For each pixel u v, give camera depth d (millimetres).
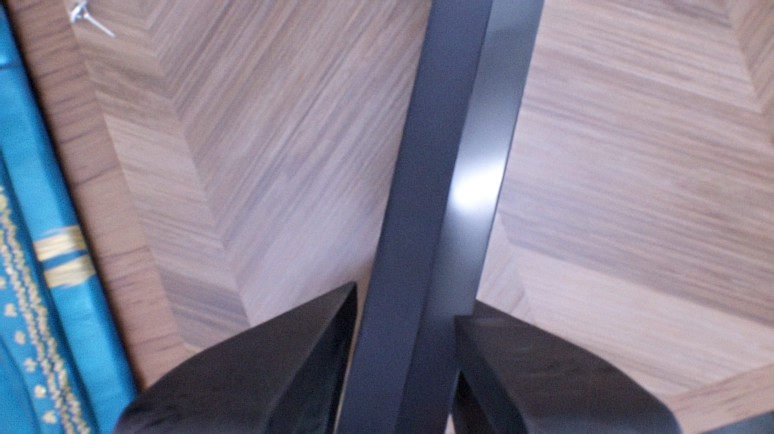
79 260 188
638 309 190
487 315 112
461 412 113
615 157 189
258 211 193
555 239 190
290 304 194
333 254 193
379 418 114
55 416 184
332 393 117
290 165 192
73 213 189
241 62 192
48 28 195
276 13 191
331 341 112
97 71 194
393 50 190
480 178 112
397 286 113
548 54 189
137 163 194
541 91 189
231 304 194
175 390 78
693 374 190
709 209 188
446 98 112
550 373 83
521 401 74
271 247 193
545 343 95
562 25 188
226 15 192
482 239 112
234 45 192
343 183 192
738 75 187
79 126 195
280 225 193
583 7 188
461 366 108
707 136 188
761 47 186
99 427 188
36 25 195
